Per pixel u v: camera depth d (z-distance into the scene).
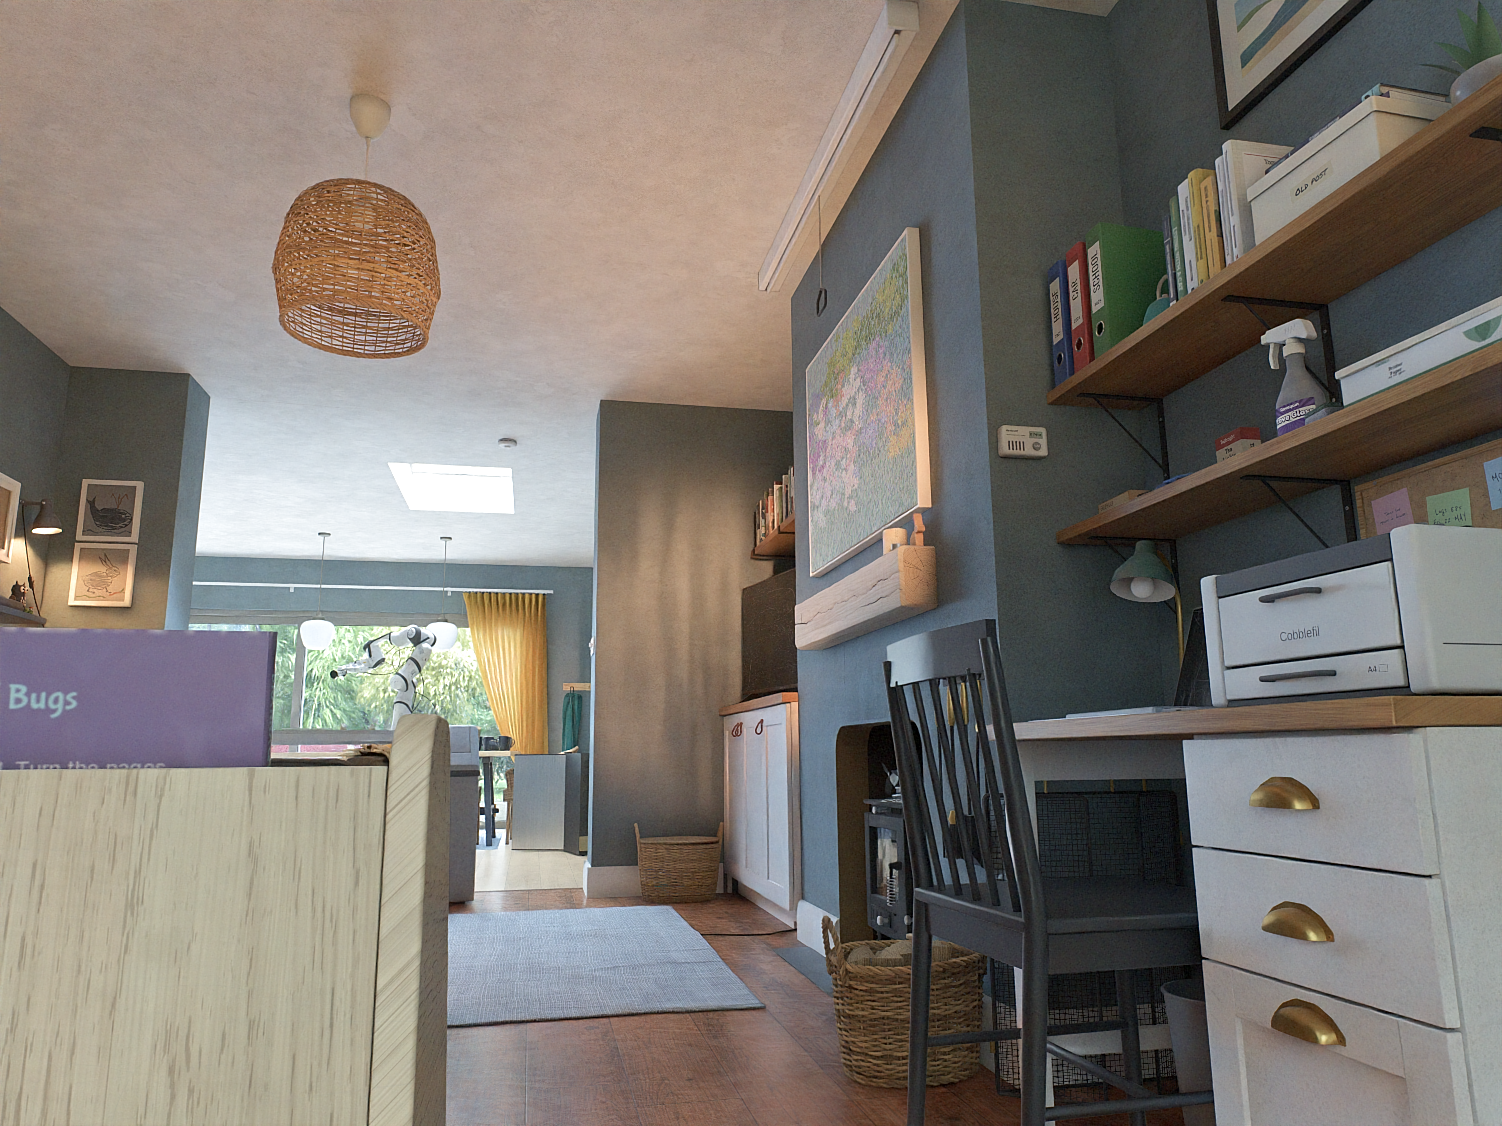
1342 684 1.217
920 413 2.728
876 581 2.803
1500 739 1.096
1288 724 1.214
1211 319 1.943
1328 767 1.182
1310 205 1.628
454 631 8.679
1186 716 1.403
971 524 2.438
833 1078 2.163
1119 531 2.223
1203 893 1.393
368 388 5.293
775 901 4.054
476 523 8.354
